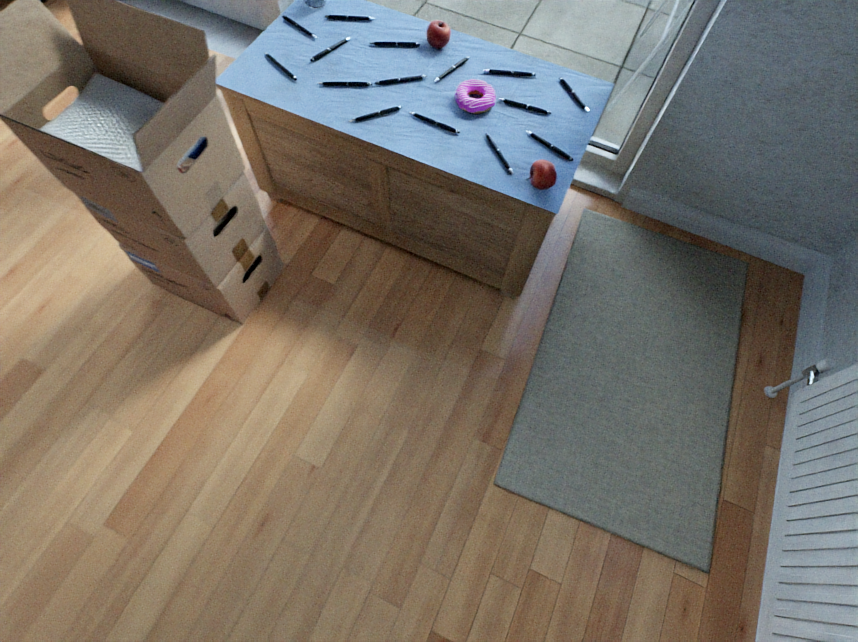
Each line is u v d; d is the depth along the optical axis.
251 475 1.288
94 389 1.370
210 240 1.174
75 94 1.864
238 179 1.185
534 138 1.227
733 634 1.178
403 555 1.221
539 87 1.317
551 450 1.346
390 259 1.602
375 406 1.384
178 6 2.115
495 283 1.498
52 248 1.564
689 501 1.303
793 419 1.246
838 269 1.503
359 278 1.565
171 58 0.981
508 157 1.201
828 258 1.567
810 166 1.362
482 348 1.477
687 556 1.244
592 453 1.348
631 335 1.512
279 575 1.190
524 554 1.234
